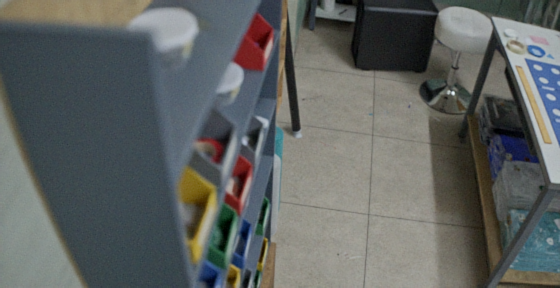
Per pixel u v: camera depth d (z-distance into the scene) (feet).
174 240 1.647
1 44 1.184
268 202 4.531
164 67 1.867
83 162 1.453
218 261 2.627
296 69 10.751
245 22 2.243
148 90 1.219
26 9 1.349
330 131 9.255
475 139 8.419
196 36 2.129
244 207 3.026
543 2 12.372
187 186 2.130
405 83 10.617
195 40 2.102
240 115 2.711
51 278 1.768
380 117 9.661
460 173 8.591
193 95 1.805
